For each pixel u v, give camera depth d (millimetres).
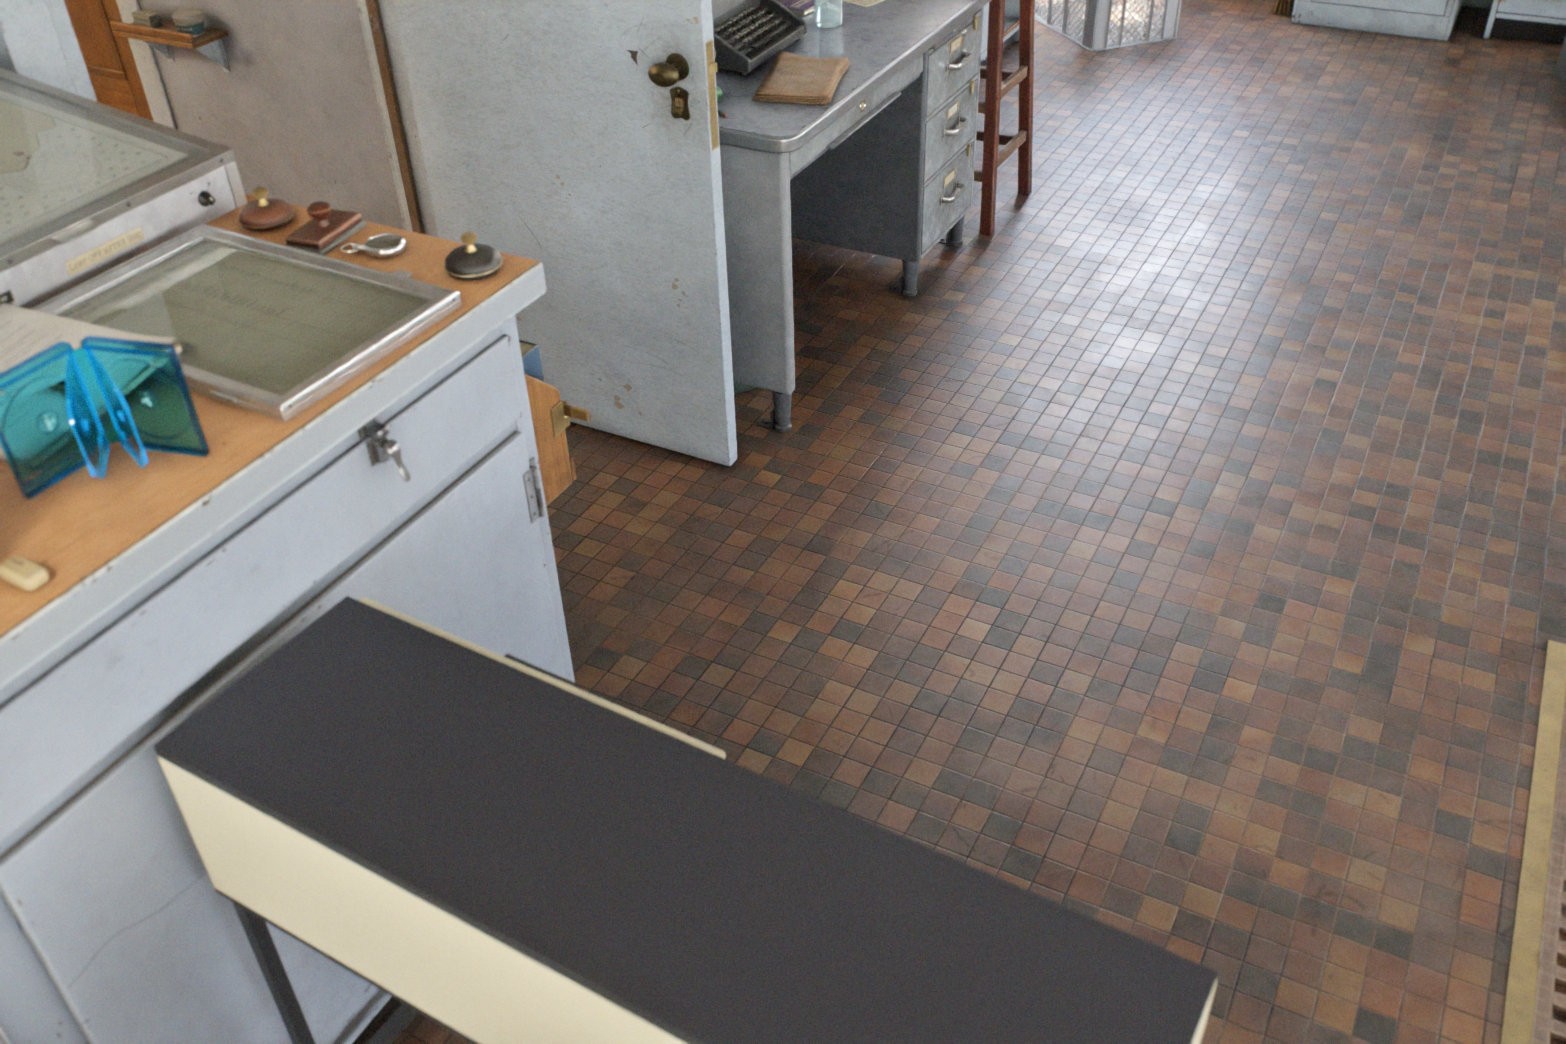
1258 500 2991
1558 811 2264
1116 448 3166
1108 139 4652
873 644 2651
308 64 3197
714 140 2680
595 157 2821
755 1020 1109
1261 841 2244
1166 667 2578
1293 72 5126
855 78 3051
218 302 1683
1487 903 2135
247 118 3395
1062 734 2447
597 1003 1157
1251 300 3717
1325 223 4087
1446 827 2257
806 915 1190
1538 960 2039
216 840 1426
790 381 3155
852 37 3279
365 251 1793
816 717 2498
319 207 1812
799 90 2948
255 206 1872
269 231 1871
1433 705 2481
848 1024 1104
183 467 1415
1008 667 2590
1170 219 4137
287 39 3184
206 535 1388
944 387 3400
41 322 1618
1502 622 2654
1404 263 3867
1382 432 3190
